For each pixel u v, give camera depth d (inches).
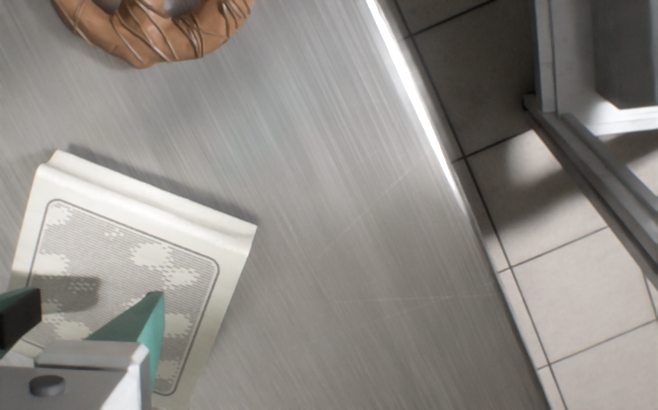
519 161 46.72
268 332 11.94
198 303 10.63
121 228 10.29
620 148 46.16
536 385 12.12
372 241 11.36
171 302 10.64
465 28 44.16
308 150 10.94
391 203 11.16
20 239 10.42
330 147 10.91
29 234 10.38
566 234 48.20
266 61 10.53
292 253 11.48
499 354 11.93
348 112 10.73
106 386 4.94
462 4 43.69
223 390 12.34
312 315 11.81
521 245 48.56
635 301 49.62
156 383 11.11
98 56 10.58
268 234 11.39
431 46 44.60
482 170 47.01
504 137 46.25
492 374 12.06
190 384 11.09
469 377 12.09
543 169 46.82
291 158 10.99
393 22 44.21
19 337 8.88
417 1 43.74
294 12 10.29
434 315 11.74
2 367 5.20
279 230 11.36
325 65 10.52
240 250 10.35
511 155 46.61
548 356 51.24
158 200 10.74
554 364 51.43
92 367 5.49
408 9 43.92
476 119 45.95
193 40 9.92
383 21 10.33
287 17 10.32
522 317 50.28
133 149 11.03
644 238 25.10
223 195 11.21
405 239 11.33
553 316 50.19
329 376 12.17
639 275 48.97
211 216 10.86
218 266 10.42
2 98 10.83
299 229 11.34
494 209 47.82
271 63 10.54
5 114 10.91
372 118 10.75
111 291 10.62
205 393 12.38
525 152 46.51
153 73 10.64
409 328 11.83
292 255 11.49
